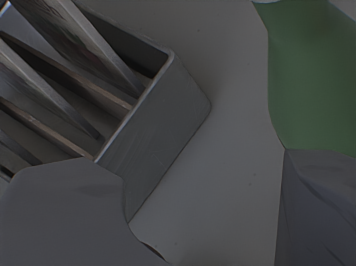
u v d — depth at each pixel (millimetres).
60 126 490
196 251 432
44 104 480
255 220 426
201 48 480
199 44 482
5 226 146
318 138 307
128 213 446
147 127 424
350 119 300
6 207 156
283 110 307
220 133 454
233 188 438
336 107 295
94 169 178
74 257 134
